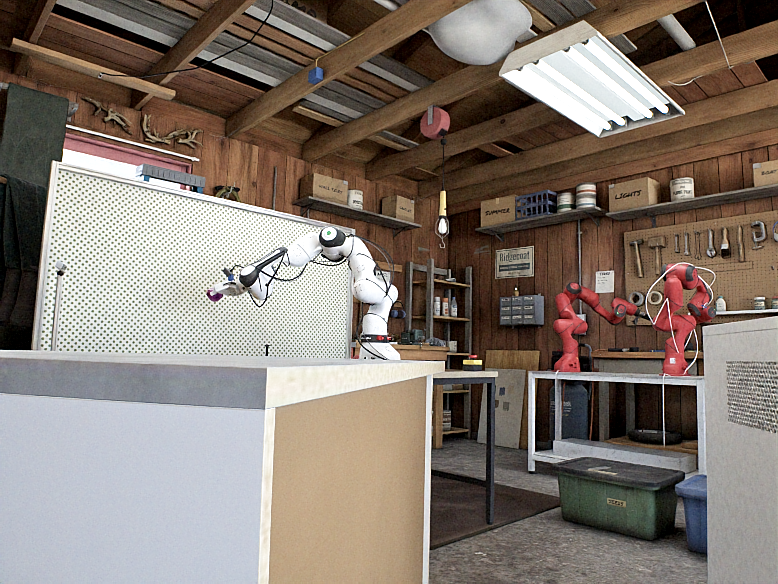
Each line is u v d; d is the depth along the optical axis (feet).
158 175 10.319
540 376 12.988
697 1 8.304
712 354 4.735
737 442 4.242
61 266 7.344
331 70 11.108
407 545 2.818
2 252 9.701
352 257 8.184
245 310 10.325
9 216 9.472
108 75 10.889
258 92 13.117
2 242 9.670
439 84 12.290
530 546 7.836
